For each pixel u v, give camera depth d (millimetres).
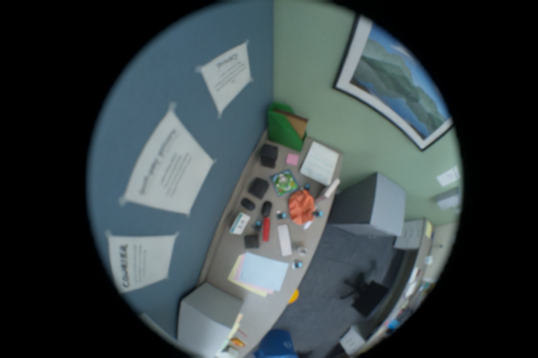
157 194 241
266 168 904
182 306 343
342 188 1551
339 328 1077
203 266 632
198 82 220
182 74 162
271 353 565
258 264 727
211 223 625
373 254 1506
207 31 114
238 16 124
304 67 462
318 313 1254
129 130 112
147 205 213
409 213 1144
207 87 259
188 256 461
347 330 1021
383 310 962
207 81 242
